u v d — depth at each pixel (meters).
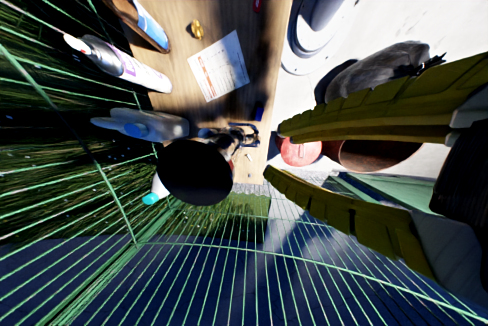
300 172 1.408
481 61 0.058
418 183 1.190
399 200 0.901
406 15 0.913
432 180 1.326
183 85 0.443
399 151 0.808
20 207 1.748
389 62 0.731
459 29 0.942
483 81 0.055
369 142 0.959
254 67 0.404
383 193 0.977
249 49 0.388
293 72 0.988
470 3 0.910
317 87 1.056
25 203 1.860
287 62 0.966
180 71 0.427
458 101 0.057
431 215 0.052
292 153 0.853
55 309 0.461
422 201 0.947
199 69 0.419
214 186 0.137
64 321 0.458
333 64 0.995
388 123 0.074
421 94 0.063
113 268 0.533
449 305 0.541
